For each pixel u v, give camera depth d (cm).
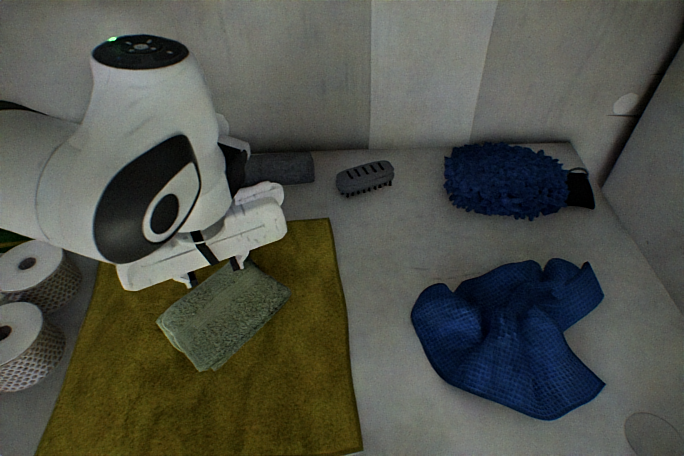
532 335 59.0
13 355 57.1
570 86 85.5
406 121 90.5
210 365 60.3
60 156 30.3
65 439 55.8
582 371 58.4
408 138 93.6
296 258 74.8
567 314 64.3
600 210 80.7
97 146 30.4
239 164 46.2
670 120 76.1
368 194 85.4
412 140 94.0
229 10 73.9
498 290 67.6
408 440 54.9
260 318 64.3
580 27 77.2
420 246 76.2
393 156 93.1
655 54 81.2
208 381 60.6
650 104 80.7
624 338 63.3
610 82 85.1
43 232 31.6
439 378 60.2
